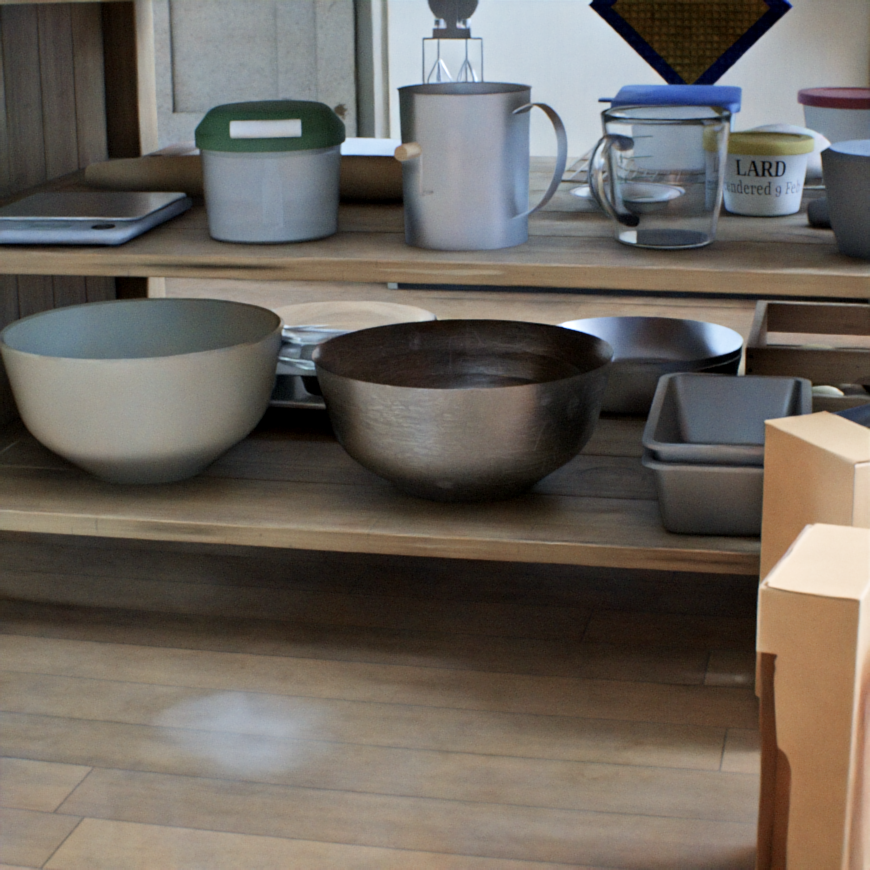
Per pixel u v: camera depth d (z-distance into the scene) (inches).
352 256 62.99
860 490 55.82
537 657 66.27
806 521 58.43
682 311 120.68
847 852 47.02
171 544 78.44
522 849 52.76
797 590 45.29
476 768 57.83
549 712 61.76
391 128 122.85
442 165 62.99
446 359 73.39
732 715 61.21
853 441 57.61
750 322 117.39
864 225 60.72
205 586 73.58
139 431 67.78
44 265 64.95
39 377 67.75
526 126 63.84
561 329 72.79
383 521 66.28
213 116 65.01
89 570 75.47
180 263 63.86
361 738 60.04
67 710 62.27
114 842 53.33
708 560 62.84
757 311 83.09
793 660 45.76
